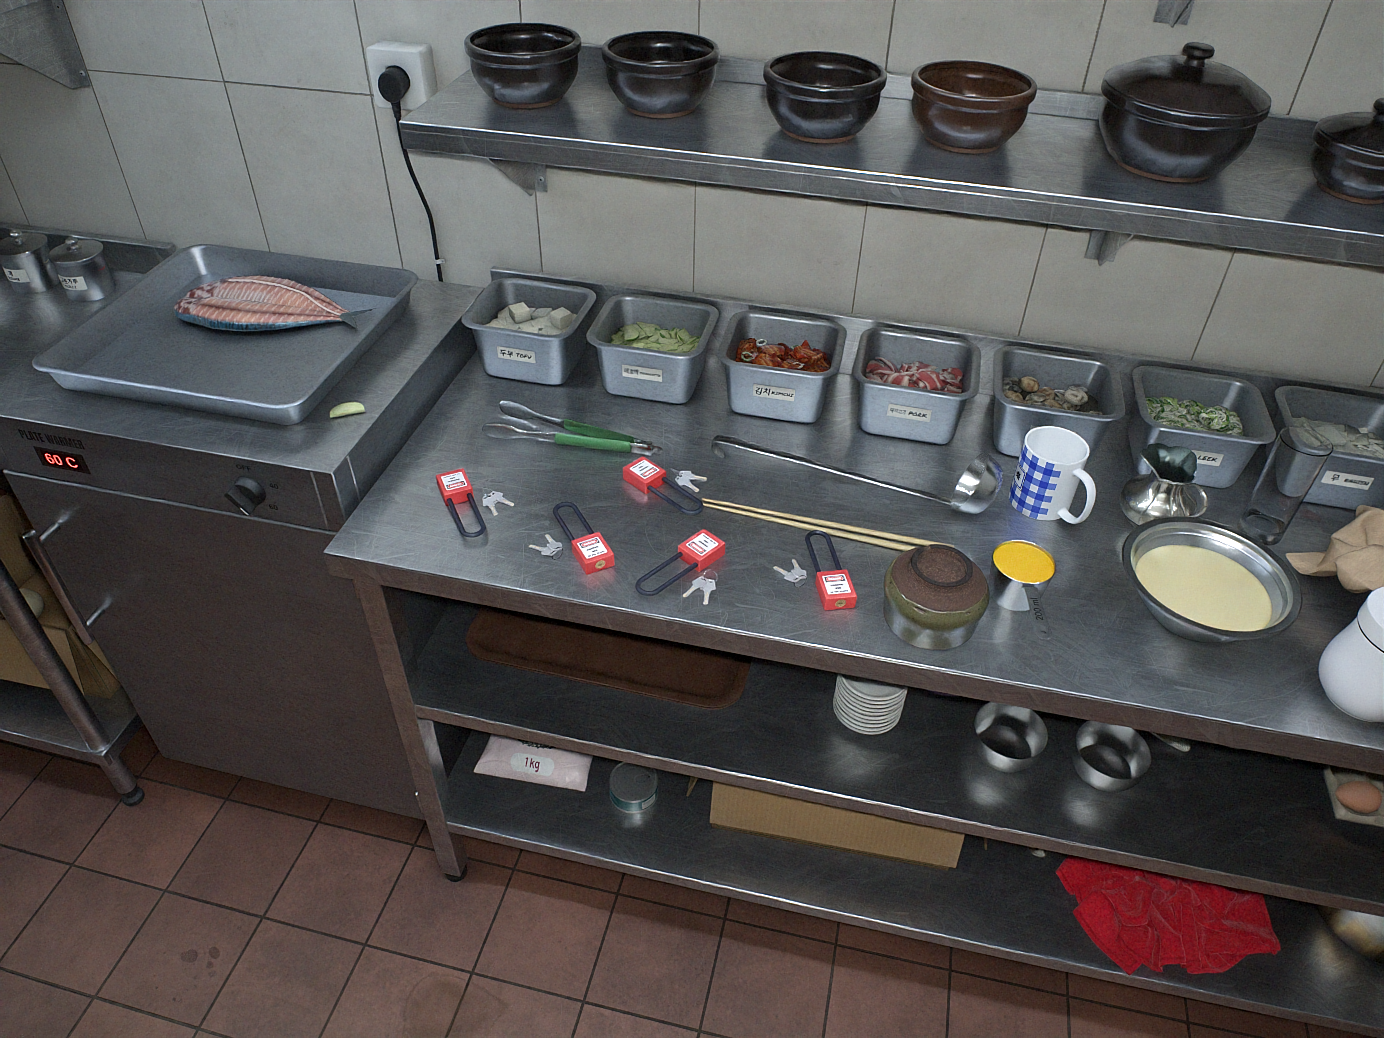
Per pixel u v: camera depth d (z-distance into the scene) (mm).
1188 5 1091
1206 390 1397
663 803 1706
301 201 1606
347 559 1220
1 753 1977
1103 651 1126
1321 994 1472
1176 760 1410
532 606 1195
